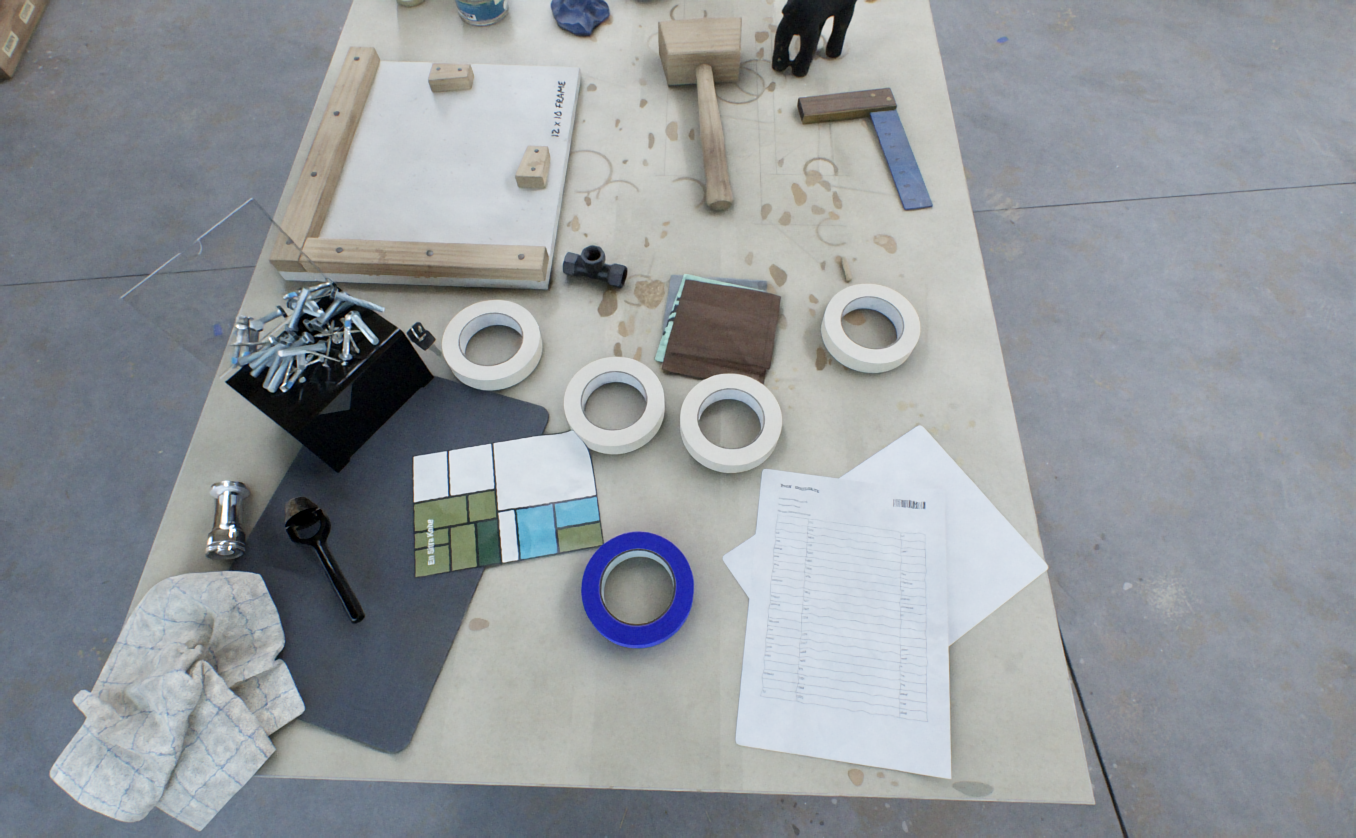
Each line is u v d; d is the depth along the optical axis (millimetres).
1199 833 1368
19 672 1504
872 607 715
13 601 1571
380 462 785
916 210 952
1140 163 2157
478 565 732
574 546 744
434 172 960
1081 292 1942
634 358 848
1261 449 1731
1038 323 1896
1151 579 1589
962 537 748
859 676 685
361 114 1010
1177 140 2200
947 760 641
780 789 644
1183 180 2125
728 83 1064
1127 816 1381
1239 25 2446
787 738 662
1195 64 2357
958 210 952
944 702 663
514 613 715
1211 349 1859
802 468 785
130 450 1734
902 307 851
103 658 1516
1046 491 1683
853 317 874
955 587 725
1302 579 1588
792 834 1369
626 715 672
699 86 1016
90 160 2169
